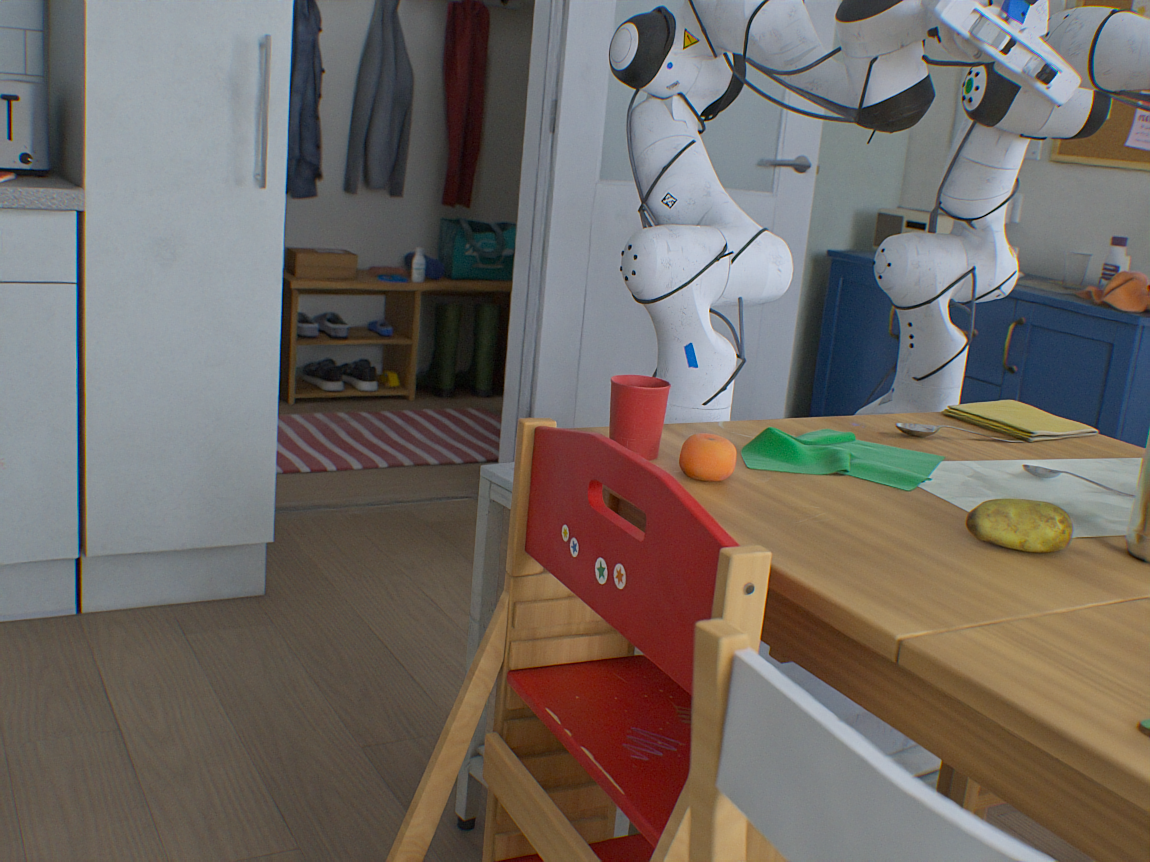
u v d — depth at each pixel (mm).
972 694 926
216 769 2116
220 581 2807
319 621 2752
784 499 1341
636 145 1818
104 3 2331
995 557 1212
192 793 2037
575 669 1448
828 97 1622
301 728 2281
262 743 2215
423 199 5041
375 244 4993
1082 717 878
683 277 1674
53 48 2748
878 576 1129
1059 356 3118
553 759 1483
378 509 3538
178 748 2170
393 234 5018
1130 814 871
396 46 4708
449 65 4873
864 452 1570
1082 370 3059
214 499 2684
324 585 2956
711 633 740
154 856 1860
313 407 4608
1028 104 1785
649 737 1303
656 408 1421
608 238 3531
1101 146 3428
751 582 1013
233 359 2626
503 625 1418
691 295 1686
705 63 1798
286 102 2540
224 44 2453
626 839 1562
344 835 1962
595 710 1352
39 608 2628
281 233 2605
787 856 690
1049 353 3145
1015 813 2210
